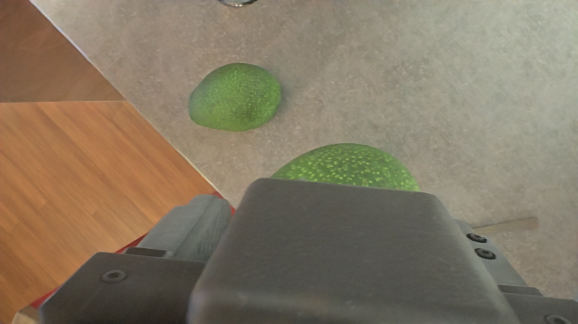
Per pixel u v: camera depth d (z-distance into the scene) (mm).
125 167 1432
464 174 373
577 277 371
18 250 1550
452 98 365
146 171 1422
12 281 1575
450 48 359
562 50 346
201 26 389
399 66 368
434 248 51
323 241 50
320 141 388
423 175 378
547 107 354
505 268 105
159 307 71
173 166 1404
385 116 376
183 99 403
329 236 52
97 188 1460
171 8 391
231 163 405
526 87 354
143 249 98
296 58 380
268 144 396
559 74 349
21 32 629
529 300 81
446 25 357
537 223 368
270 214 56
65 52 747
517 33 349
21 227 1533
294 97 386
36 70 724
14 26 610
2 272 1576
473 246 114
